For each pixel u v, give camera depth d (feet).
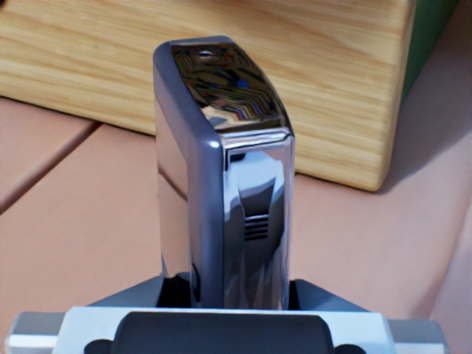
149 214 1.502
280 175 0.584
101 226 1.468
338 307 0.678
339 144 1.526
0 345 1.230
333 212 1.529
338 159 1.542
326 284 1.368
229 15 1.486
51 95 1.724
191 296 0.663
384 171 1.544
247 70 0.656
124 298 0.689
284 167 0.582
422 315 1.318
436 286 1.375
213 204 0.585
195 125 0.584
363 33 1.409
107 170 1.610
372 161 1.517
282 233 0.608
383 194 1.582
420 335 0.601
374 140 1.496
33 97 1.745
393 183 1.613
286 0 1.433
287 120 0.590
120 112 1.678
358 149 1.516
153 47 1.577
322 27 1.431
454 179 1.634
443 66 2.030
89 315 0.544
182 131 0.611
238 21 1.485
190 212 0.623
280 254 0.616
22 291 1.325
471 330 1.224
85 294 1.326
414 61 1.838
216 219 0.590
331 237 1.469
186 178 0.620
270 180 0.584
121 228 1.466
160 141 0.710
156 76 0.689
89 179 1.583
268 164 0.577
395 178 1.628
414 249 1.452
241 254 0.607
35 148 1.656
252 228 0.599
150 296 0.695
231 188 0.579
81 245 1.424
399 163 1.672
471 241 1.395
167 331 0.407
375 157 1.512
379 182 1.541
